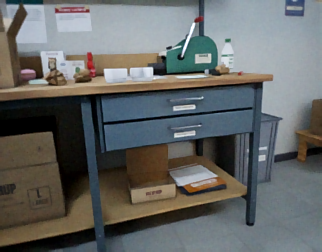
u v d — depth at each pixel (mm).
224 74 1413
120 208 1387
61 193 1303
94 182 1165
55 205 1307
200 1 1806
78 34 1670
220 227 1518
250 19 2019
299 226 1495
